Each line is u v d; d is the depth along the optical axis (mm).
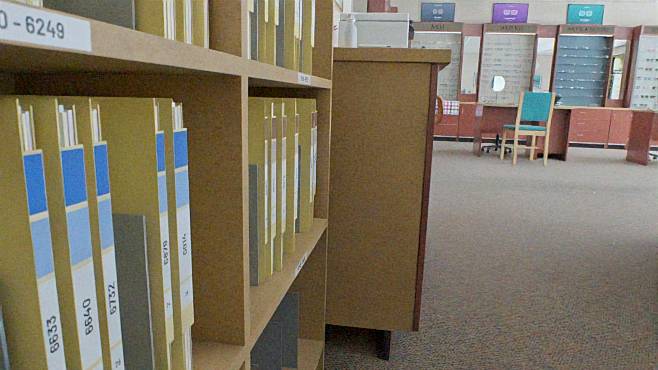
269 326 900
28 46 206
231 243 524
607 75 8163
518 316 1626
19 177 238
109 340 313
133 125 381
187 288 447
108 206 304
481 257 2238
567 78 8385
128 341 410
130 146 385
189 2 433
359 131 1209
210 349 538
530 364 1325
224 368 501
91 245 299
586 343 1447
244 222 521
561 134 6186
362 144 1215
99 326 311
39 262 251
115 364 321
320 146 1102
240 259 526
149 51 306
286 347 1071
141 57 297
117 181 394
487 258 2226
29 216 242
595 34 7982
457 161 5779
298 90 1084
